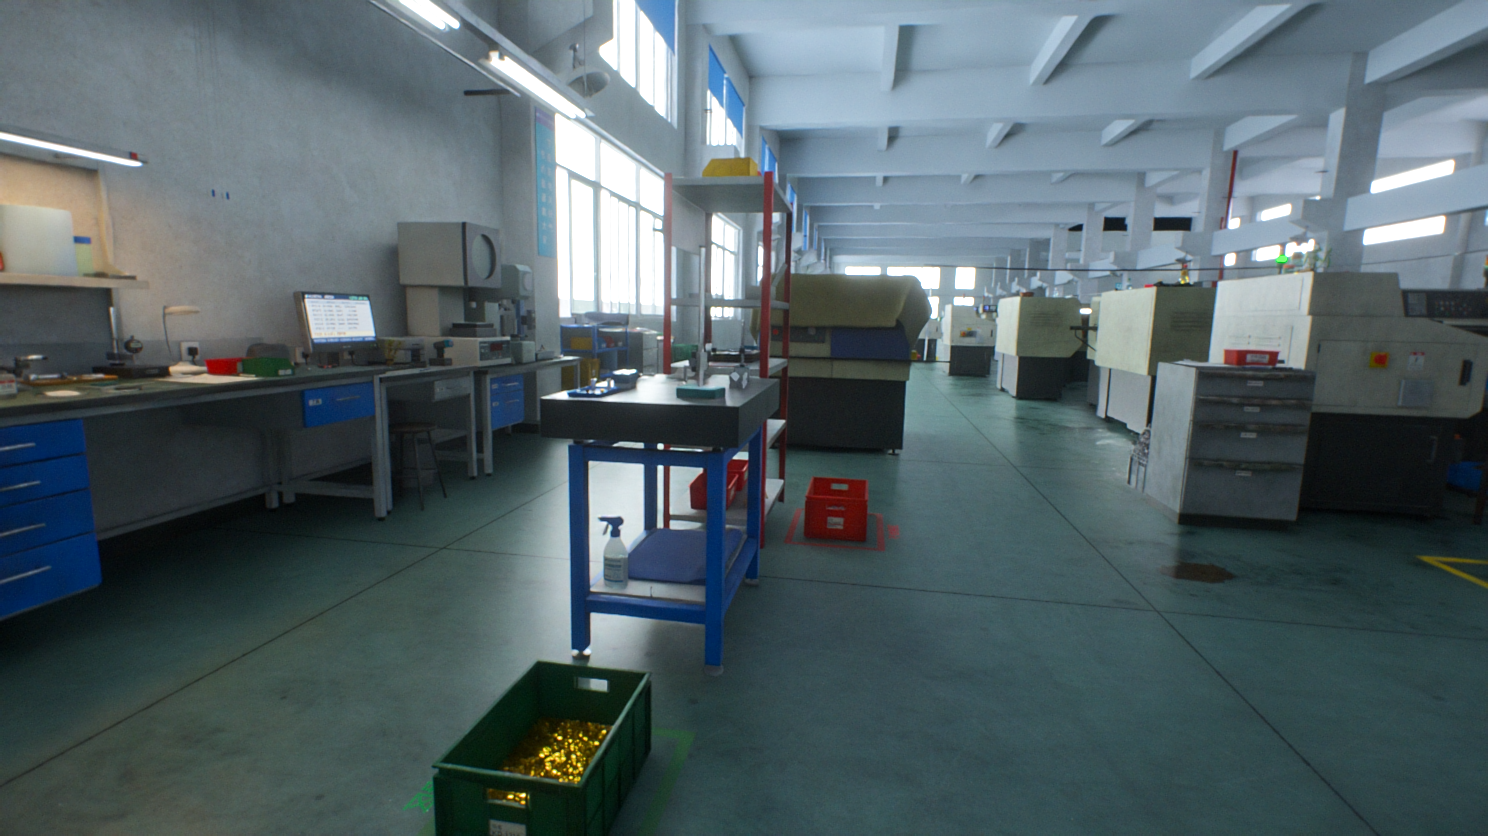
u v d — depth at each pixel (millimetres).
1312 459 4006
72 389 2370
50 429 2085
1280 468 3596
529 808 1303
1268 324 4291
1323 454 3992
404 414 4663
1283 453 3614
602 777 1403
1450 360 3788
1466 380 3759
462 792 1334
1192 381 3678
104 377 2636
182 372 2973
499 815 1326
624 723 1517
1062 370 9499
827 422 5611
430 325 4591
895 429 5519
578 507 2107
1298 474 3615
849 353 5427
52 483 2097
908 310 5196
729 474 3648
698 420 1932
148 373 2782
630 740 1578
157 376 2855
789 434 5682
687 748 1744
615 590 2193
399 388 4058
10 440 1988
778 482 3991
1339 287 3870
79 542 2177
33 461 2195
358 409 3351
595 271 8319
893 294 5248
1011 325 9880
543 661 1734
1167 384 3981
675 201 3299
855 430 5579
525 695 1677
